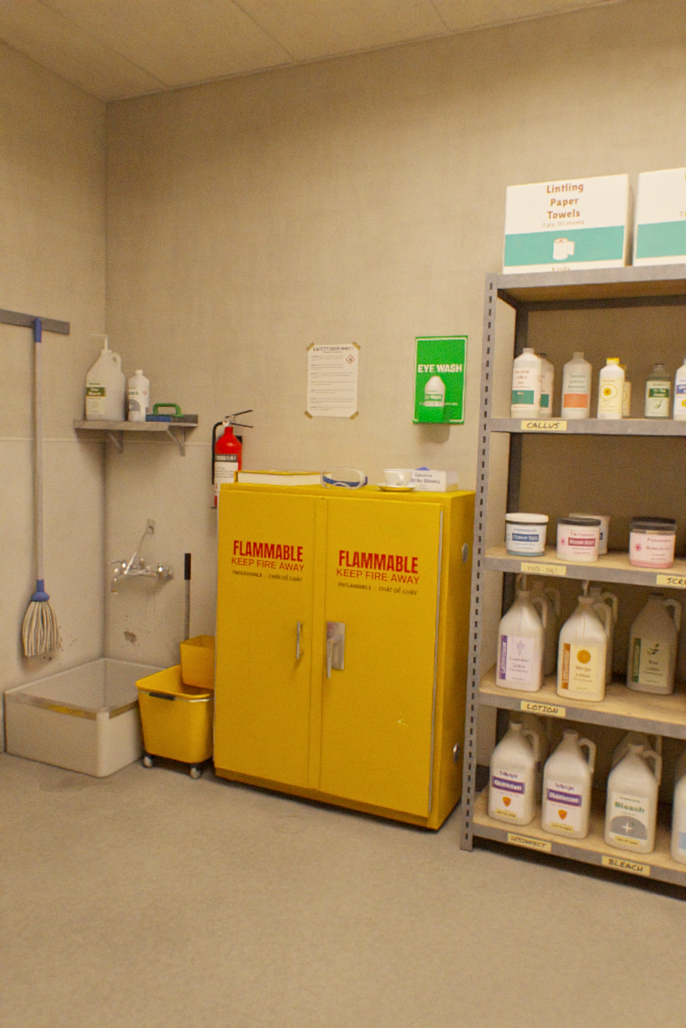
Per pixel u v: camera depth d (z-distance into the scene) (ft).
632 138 8.489
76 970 6.250
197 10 8.890
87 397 11.119
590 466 8.889
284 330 10.418
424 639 8.312
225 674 9.408
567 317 8.891
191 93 10.790
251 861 7.930
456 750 8.994
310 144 10.089
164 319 11.218
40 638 10.513
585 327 8.817
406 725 8.461
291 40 9.499
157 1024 5.704
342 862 7.962
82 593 11.586
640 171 8.477
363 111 9.759
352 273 9.958
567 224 7.696
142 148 11.190
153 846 8.163
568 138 8.765
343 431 10.151
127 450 11.644
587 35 8.614
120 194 11.404
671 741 8.713
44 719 10.044
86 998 5.944
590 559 7.763
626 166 8.532
